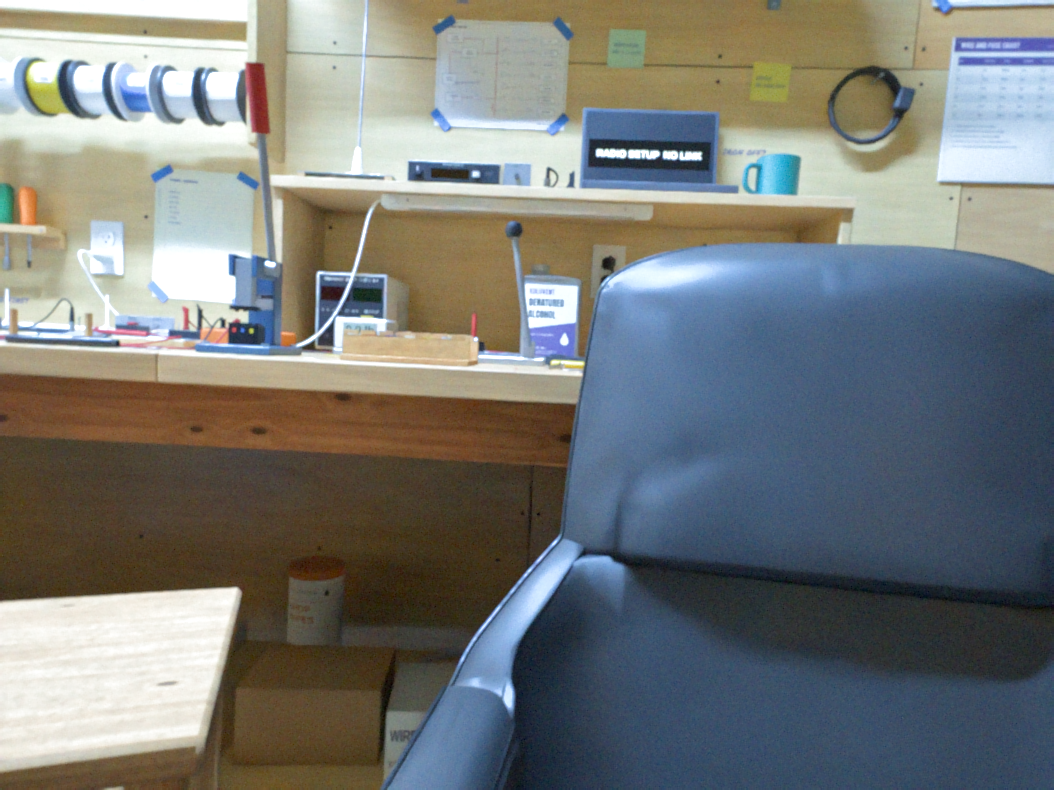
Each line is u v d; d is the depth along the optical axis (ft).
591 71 4.946
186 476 5.301
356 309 4.367
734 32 4.881
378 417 3.129
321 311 4.379
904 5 4.817
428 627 5.290
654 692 2.142
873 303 2.130
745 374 2.148
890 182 4.899
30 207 5.063
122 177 5.165
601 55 4.935
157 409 3.177
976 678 2.018
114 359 2.900
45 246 5.163
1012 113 4.818
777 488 2.069
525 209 4.276
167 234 5.176
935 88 4.843
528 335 3.661
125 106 4.752
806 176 4.924
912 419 2.048
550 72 4.958
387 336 3.086
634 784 2.104
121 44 5.122
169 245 5.181
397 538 5.254
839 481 2.042
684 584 2.177
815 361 2.116
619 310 2.341
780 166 4.454
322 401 3.137
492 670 1.895
